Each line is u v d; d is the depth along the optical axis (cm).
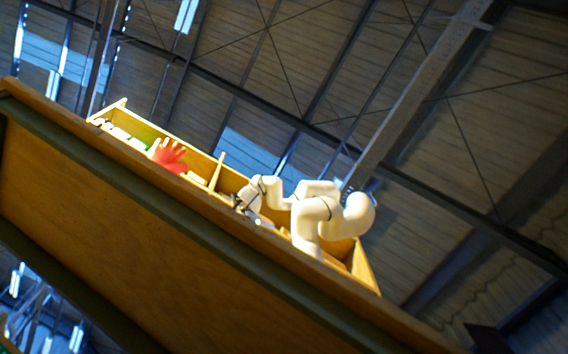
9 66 768.8
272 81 547.4
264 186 106.5
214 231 60.6
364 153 239.2
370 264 489.0
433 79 209.1
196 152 152.9
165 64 667.0
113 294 81.3
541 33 356.0
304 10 499.3
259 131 570.7
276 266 57.7
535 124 367.7
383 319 52.4
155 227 70.0
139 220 71.6
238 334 66.4
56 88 559.4
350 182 246.1
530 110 366.7
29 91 80.1
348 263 127.6
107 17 311.9
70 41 706.1
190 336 72.6
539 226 375.6
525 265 376.9
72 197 80.0
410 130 432.4
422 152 434.6
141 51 671.2
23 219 91.6
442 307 443.4
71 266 86.5
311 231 82.2
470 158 405.6
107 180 65.0
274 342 62.9
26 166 85.5
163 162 83.2
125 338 75.9
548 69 354.4
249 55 566.6
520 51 367.4
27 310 948.5
